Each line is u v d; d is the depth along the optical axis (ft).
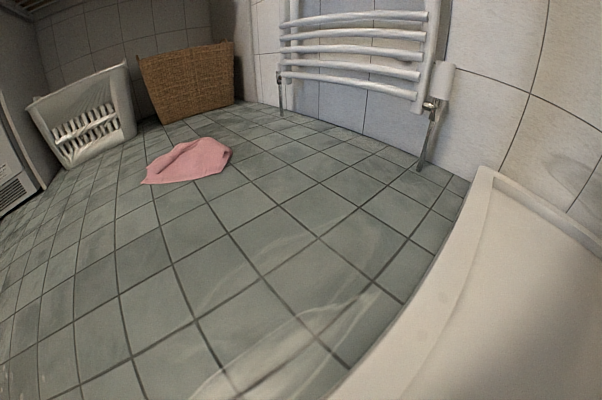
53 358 0.304
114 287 0.673
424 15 0.824
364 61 1.596
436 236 0.963
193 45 3.198
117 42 2.129
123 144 2.155
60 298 0.533
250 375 0.502
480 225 0.749
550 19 0.409
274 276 0.812
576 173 0.655
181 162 1.508
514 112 0.896
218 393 0.440
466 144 1.277
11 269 0.500
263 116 2.539
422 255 0.876
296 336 0.619
